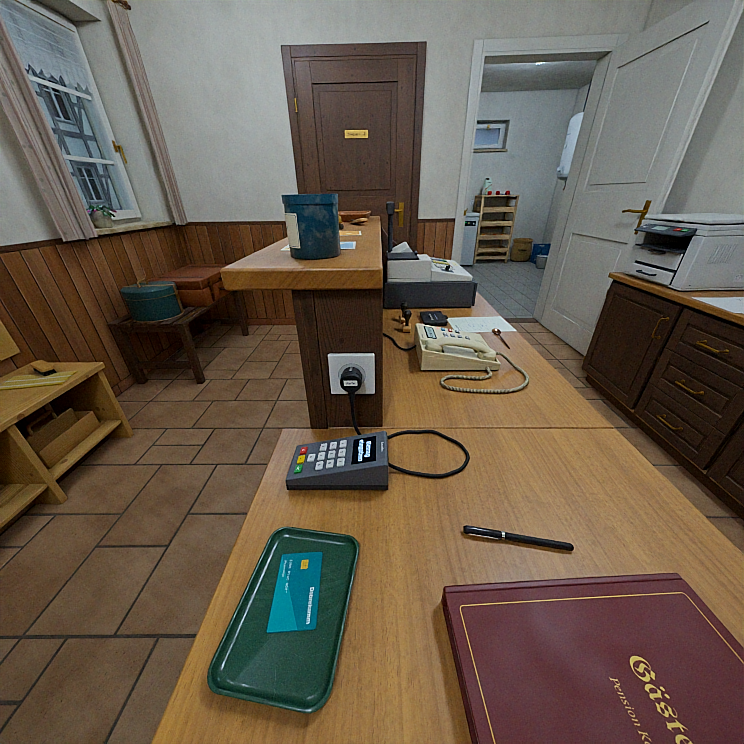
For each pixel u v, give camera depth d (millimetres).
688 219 1488
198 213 2798
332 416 638
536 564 409
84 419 1587
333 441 556
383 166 2585
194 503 1397
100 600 1070
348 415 636
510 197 5689
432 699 303
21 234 1601
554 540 427
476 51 2256
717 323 1323
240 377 2353
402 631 349
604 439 611
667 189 1861
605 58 2313
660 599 347
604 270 2327
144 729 814
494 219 5983
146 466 1591
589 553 421
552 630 323
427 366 842
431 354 825
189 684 315
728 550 423
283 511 482
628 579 364
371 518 469
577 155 2624
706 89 1651
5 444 1239
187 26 2232
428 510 479
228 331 3156
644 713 273
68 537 1269
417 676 317
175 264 2767
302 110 2415
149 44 2280
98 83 2234
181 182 2686
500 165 5570
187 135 2529
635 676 293
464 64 2301
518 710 275
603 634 320
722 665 300
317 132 2489
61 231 1720
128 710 844
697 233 1444
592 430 634
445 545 432
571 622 329
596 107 2401
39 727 824
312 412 634
